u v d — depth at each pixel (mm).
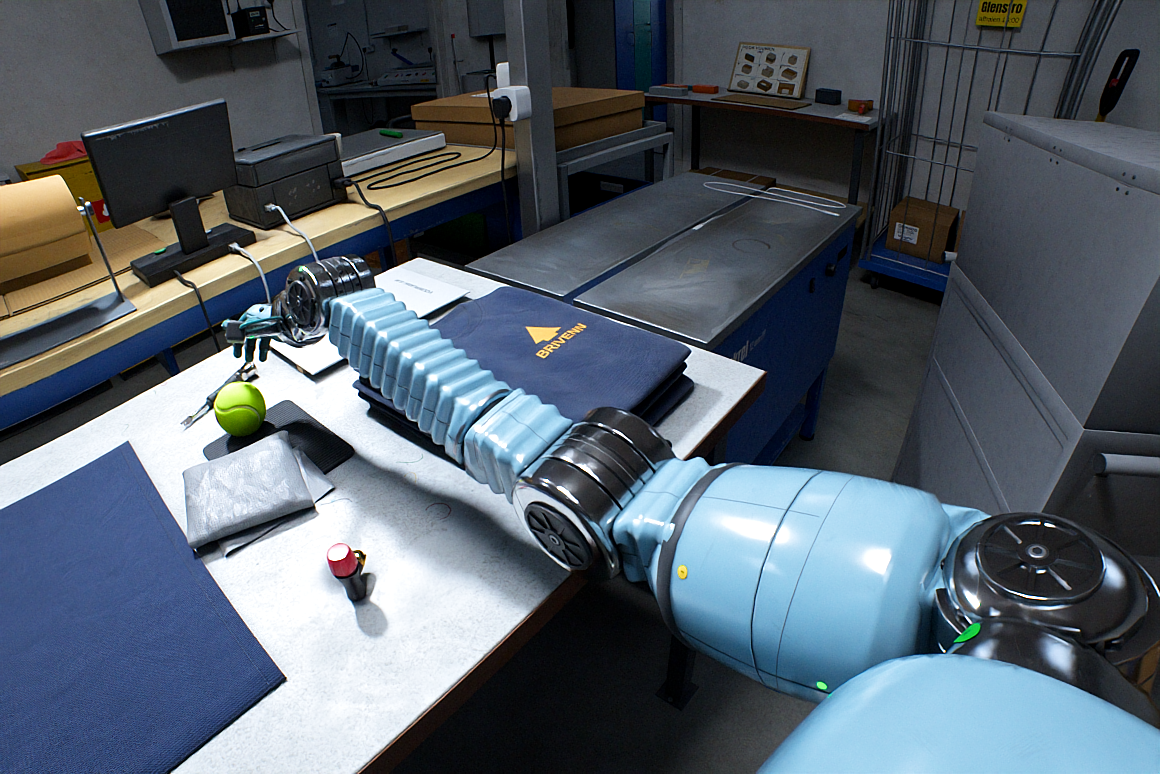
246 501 556
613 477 376
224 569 518
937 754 129
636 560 368
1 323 827
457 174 1309
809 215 1411
